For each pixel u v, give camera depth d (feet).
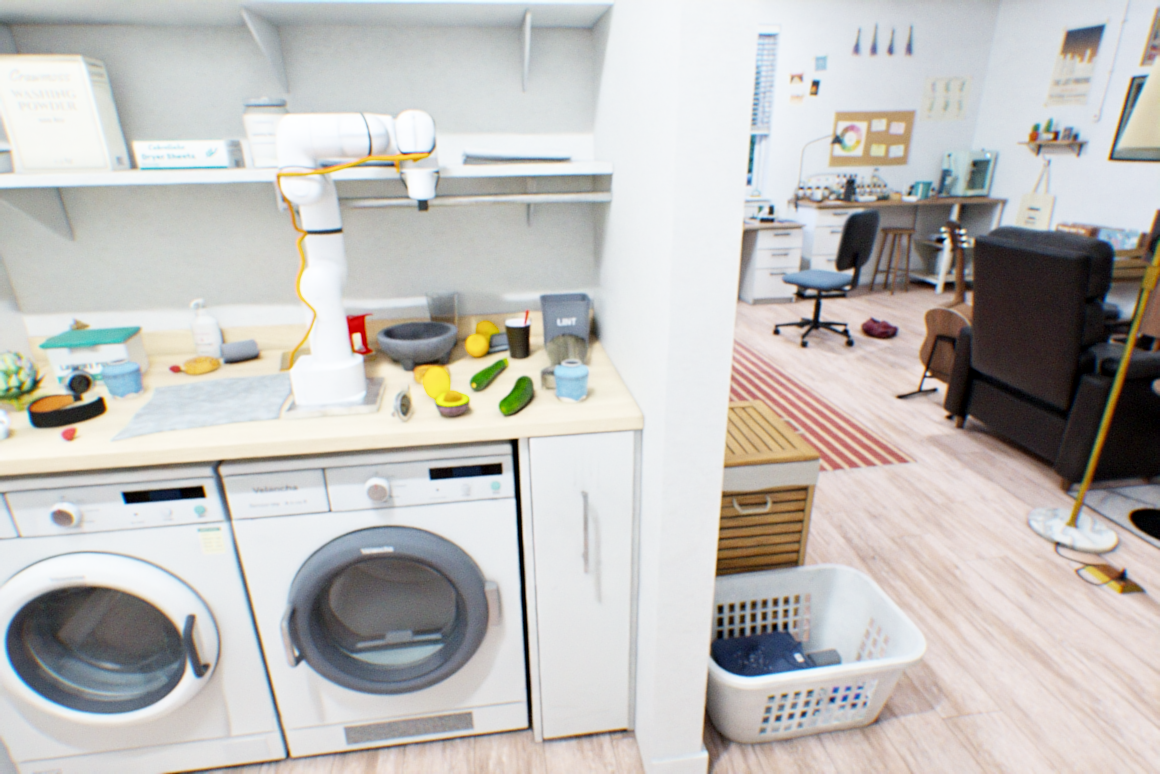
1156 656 6.202
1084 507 8.706
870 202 19.214
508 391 4.810
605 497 4.564
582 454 4.413
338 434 4.137
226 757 5.166
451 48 5.276
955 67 20.052
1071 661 6.160
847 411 11.915
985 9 19.543
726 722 5.311
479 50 5.308
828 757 5.246
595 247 5.925
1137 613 6.763
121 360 4.822
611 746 5.375
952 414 11.022
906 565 7.588
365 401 4.514
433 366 5.135
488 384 4.958
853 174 20.856
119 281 5.584
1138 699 5.733
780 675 4.923
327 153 4.029
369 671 4.910
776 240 18.982
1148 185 15.539
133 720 4.706
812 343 15.937
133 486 4.207
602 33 4.962
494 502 4.629
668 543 4.188
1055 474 9.568
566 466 4.430
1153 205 15.453
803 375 13.779
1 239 5.343
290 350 5.884
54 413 4.275
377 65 5.249
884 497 9.036
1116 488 9.126
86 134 4.635
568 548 4.681
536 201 4.895
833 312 18.765
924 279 21.268
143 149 4.693
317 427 4.247
